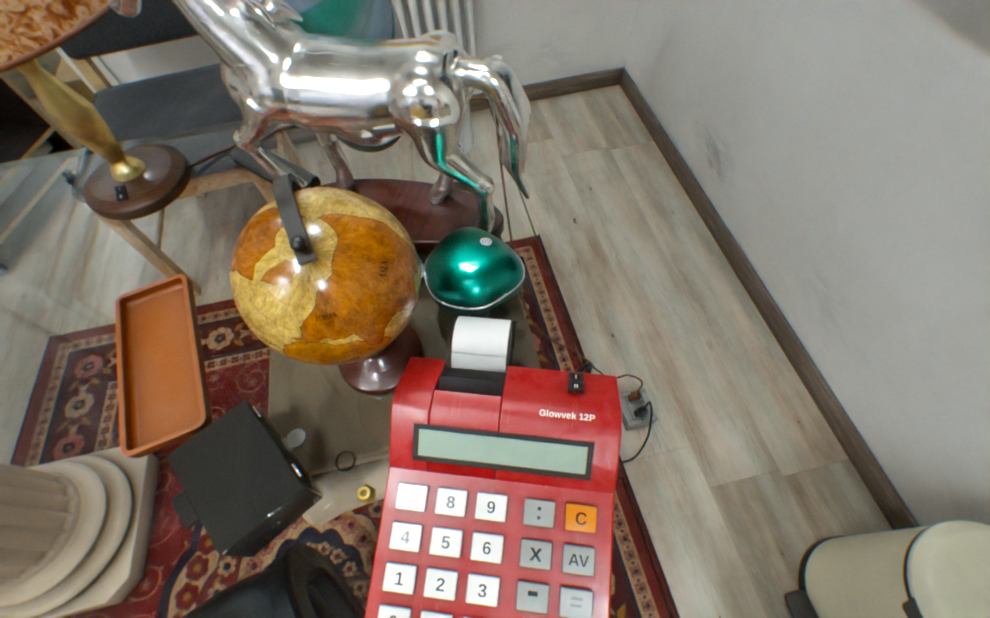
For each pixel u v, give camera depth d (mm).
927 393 951
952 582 727
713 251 1539
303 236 317
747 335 1377
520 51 1799
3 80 1531
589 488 403
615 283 1492
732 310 1422
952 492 945
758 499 1148
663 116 1732
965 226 814
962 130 786
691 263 1518
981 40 733
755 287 1403
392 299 364
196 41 1522
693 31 1444
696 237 1572
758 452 1205
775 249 1298
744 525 1120
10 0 416
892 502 1082
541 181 1739
